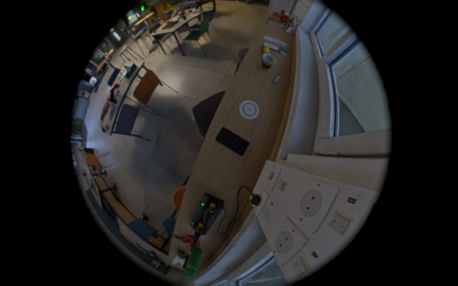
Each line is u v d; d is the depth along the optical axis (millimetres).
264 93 516
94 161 772
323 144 282
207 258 381
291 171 230
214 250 399
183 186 735
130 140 1462
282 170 273
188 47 1726
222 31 1822
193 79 1625
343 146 186
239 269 226
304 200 133
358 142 129
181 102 1573
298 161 279
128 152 1433
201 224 382
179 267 324
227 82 1635
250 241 306
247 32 1845
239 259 284
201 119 1060
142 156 1446
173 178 1437
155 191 1387
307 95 388
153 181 1408
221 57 1698
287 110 469
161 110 1547
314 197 115
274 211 207
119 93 751
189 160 1481
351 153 148
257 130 493
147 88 943
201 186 455
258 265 195
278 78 524
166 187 1411
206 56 1695
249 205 433
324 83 328
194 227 382
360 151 116
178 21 975
